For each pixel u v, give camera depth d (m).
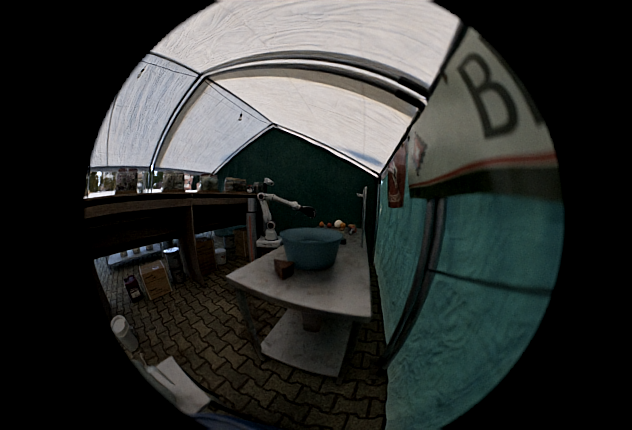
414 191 0.625
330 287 0.549
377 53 0.309
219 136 2.233
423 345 0.350
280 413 0.236
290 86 0.910
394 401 0.237
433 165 0.410
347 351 0.440
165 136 1.229
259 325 1.012
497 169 0.125
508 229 0.134
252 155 3.009
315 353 0.668
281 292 0.489
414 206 0.819
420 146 0.506
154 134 0.991
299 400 0.364
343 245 1.138
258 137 2.907
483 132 0.139
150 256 1.421
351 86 0.639
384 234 1.909
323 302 0.451
